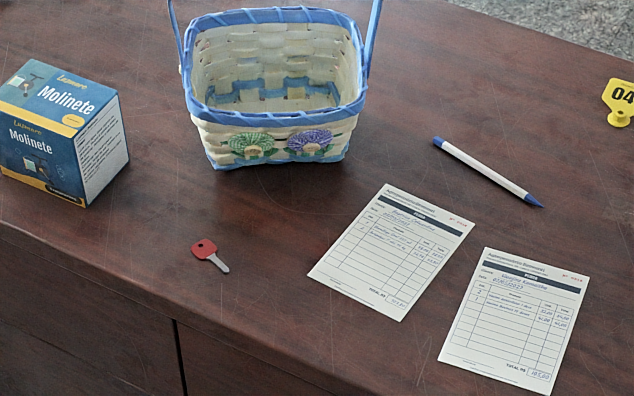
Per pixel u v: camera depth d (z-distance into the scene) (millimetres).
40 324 1356
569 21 2882
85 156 1208
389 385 1090
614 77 1370
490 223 1222
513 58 1396
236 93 1327
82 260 1201
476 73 1379
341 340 1125
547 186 1255
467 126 1320
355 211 1237
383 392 1085
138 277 1182
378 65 1392
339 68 1307
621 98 1343
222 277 1180
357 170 1277
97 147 1223
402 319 1141
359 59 1233
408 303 1152
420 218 1227
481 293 1159
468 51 1406
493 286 1164
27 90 1223
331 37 1293
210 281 1177
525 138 1305
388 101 1350
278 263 1191
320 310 1150
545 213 1230
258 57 1306
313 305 1154
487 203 1241
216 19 1261
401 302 1153
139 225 1229
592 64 1386
